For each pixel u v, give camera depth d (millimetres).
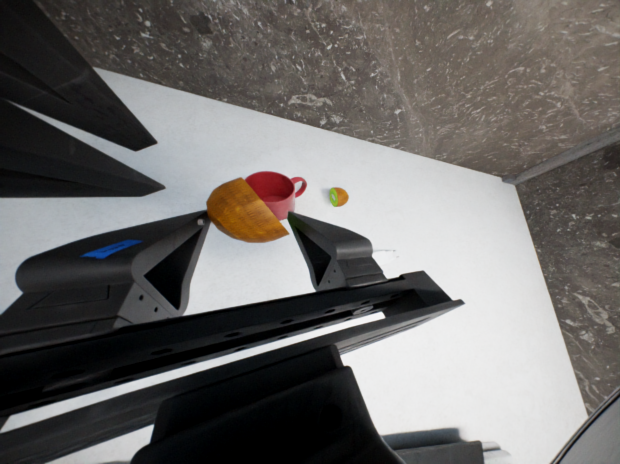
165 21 324
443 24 299
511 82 370
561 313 474
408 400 322
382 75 377
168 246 70
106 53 380
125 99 398
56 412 221
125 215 317
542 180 586
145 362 56
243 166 411
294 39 333
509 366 395
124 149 358
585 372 416
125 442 226
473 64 347
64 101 51
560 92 381
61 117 54
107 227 304
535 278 515
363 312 89
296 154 462
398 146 560
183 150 389
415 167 561
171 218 88
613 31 291
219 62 379
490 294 454
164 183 353
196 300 298
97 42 363
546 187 572
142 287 56
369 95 419
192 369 266
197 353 61
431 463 268
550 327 464
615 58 322
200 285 307
